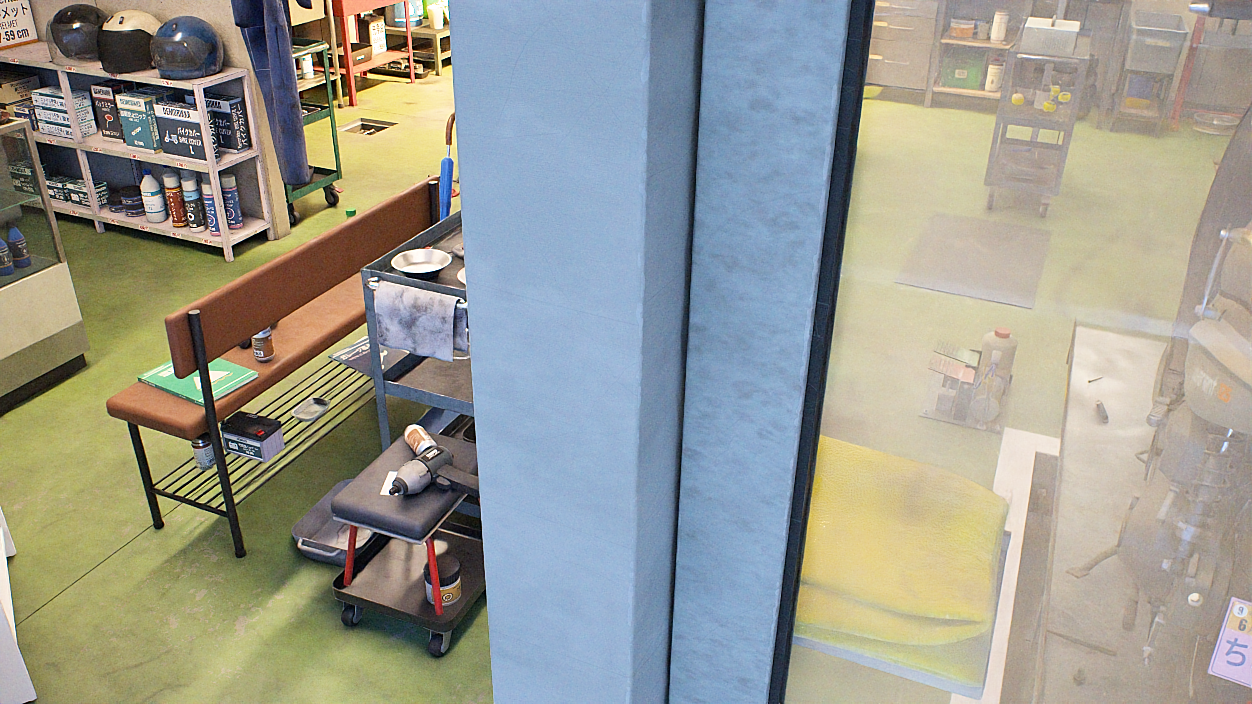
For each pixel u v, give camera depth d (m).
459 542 2.667
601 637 0.468
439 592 2.369
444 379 2.685
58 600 2.571
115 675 2.356
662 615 0.500
